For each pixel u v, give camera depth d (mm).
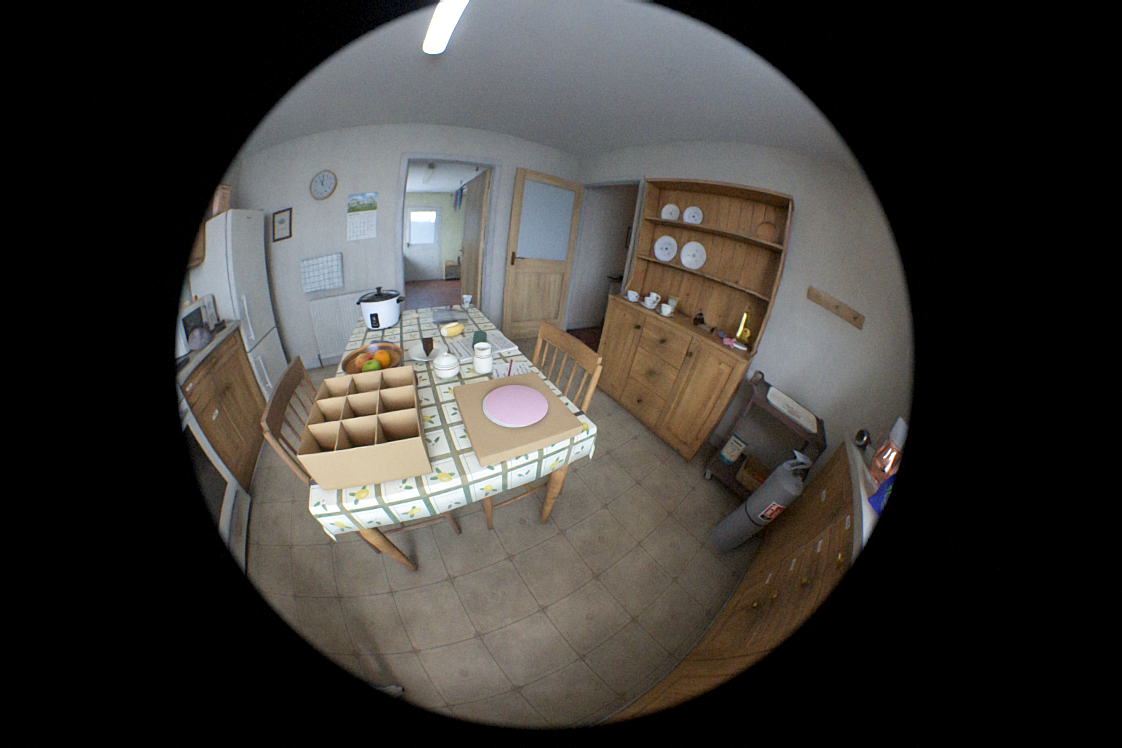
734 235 1110
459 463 511
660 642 426
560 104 1129
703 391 1303
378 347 820
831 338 739
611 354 1983
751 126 607
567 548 918
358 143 1090
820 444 607
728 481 1122
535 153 2032
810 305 849
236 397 597
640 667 326
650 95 782
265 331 1010
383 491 390
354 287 1773
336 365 1907
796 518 514
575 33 360
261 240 781
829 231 576
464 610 572
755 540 797
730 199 1125
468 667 324
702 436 1323
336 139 926
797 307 939
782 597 205
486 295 2608
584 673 337
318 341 1664
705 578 684
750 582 452
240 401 634
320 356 1799
